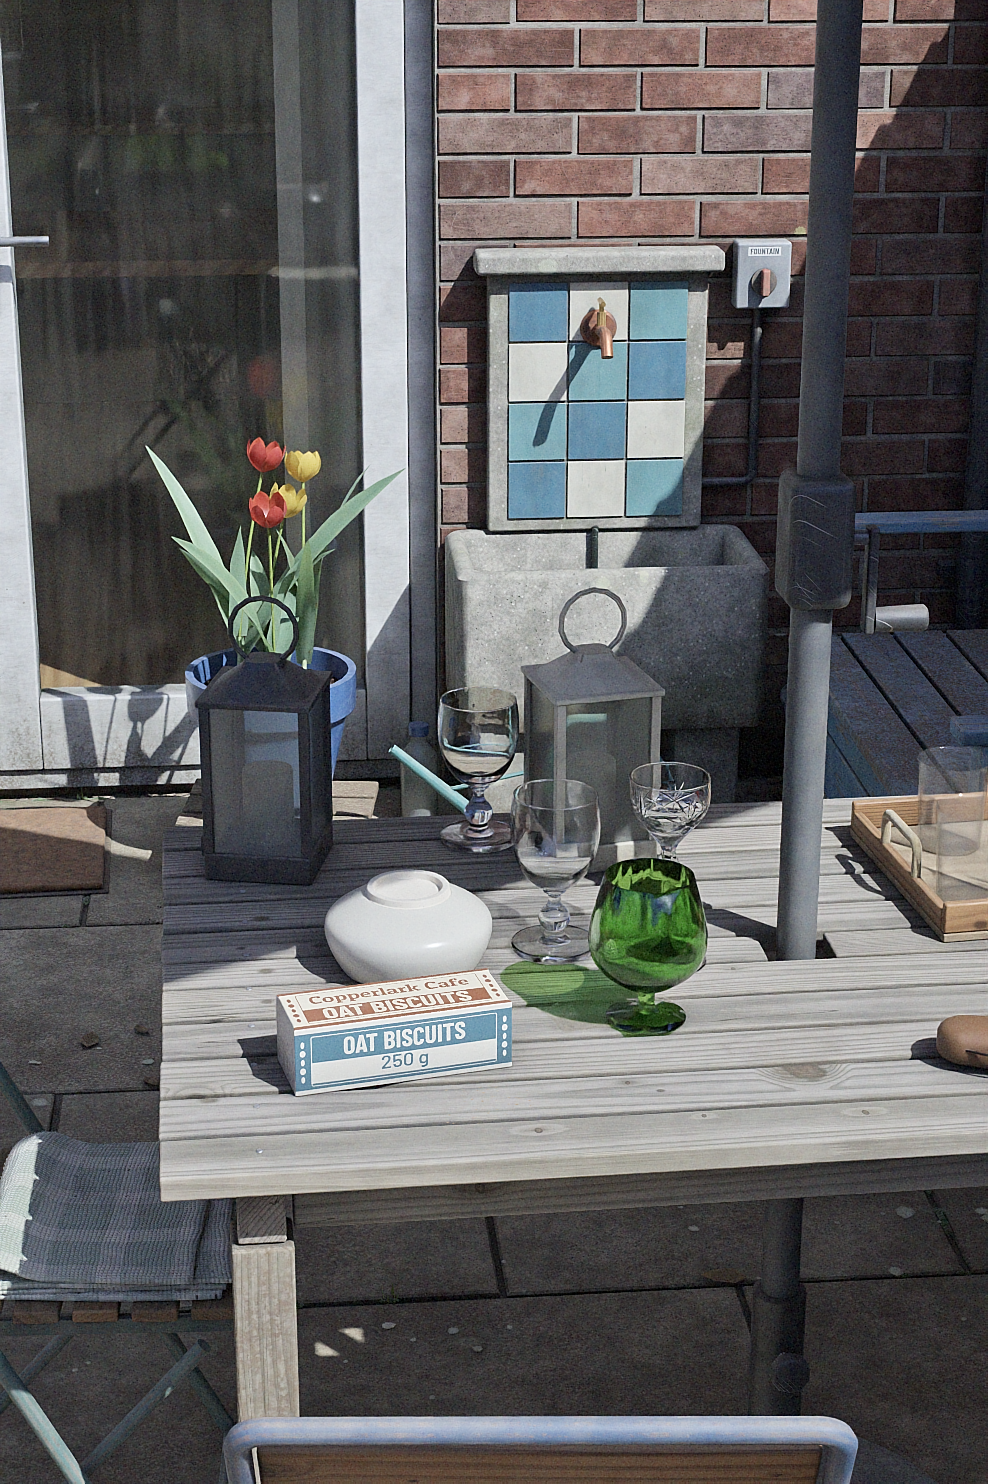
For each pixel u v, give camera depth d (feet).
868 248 14.943
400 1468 5.213
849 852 8.490
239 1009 7.343
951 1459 9.276
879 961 7.662
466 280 14.796
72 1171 8.116
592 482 15.116
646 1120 6.707
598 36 14.379
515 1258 10.593
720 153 14.685
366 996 6.959
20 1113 8.468
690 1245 10.693
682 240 14.839
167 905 8.094
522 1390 9.690
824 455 7.184
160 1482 9.144
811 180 6.963
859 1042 7.146
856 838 8.561
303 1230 10.793
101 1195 7.987
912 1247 10.681
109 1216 7.865
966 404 15.331
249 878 8.226
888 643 13.877
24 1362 9.860
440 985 7.027
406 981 7.051
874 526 7.338
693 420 15.057
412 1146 6.572
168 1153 6.536
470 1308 10.236
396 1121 6.704
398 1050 6.869
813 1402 9.612
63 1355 9.906
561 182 14.640
